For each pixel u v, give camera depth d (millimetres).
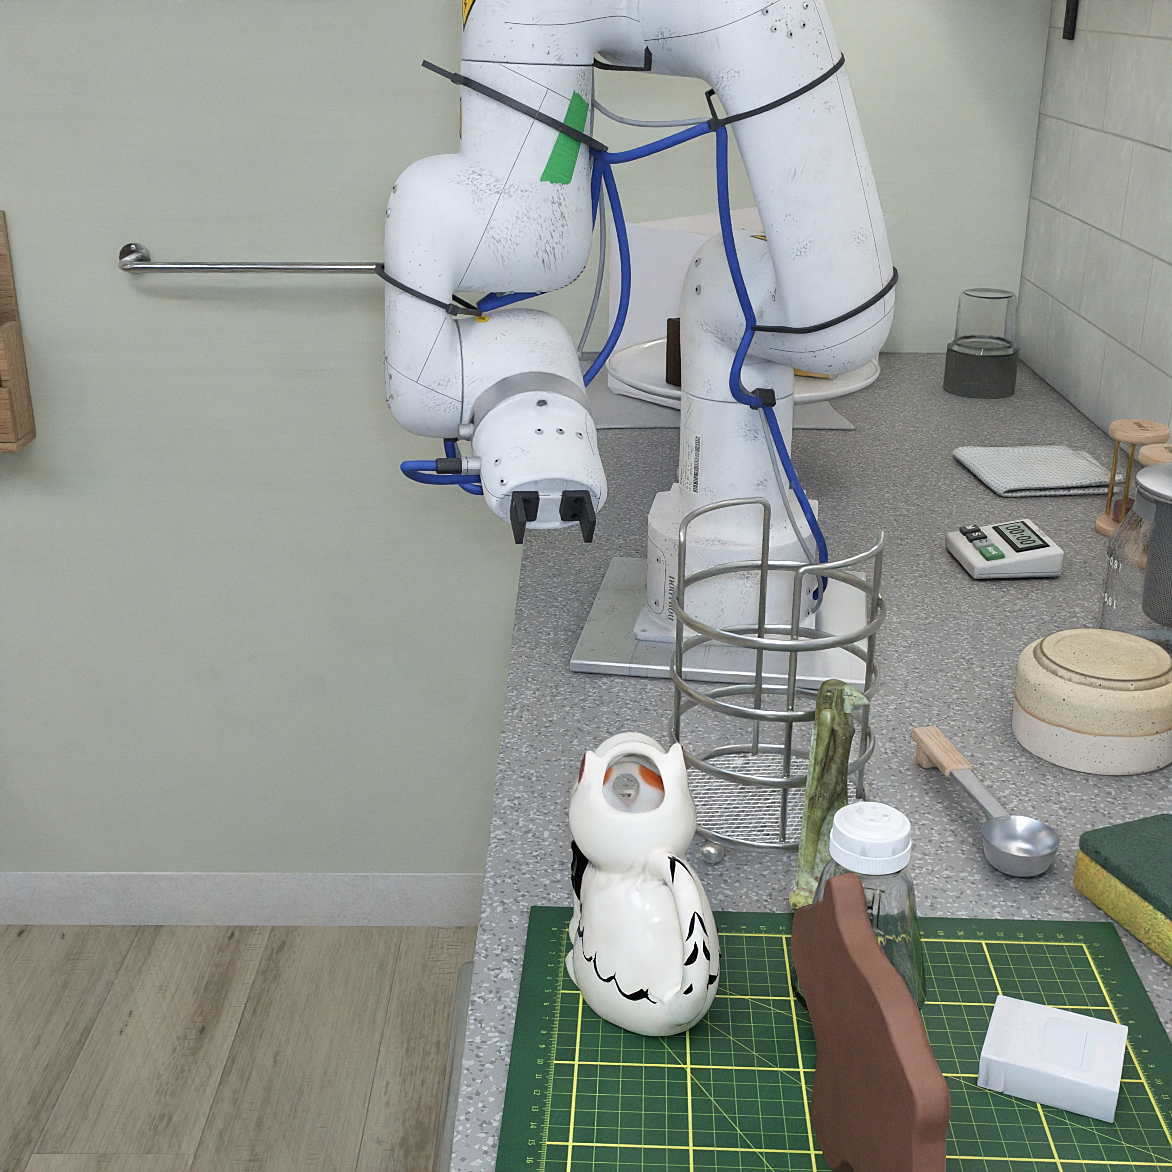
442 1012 2096
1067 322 1723
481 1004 704
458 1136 623
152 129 1851
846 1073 574
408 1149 1850
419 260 879
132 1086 1954
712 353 1014
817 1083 607
